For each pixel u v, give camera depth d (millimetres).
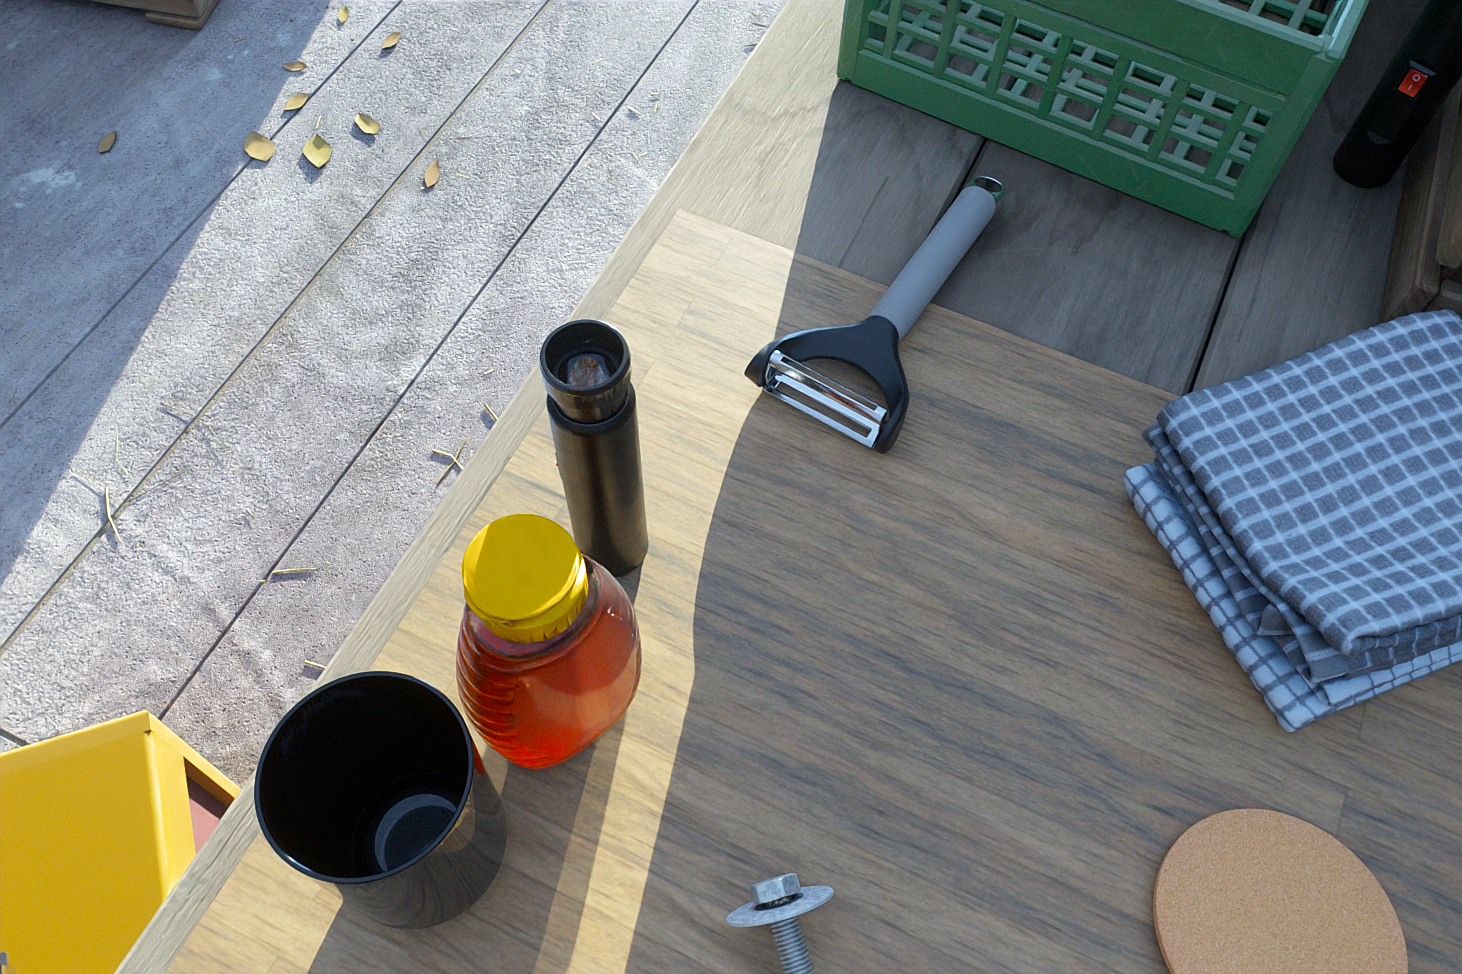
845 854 508
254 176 1744
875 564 576
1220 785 525
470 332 1612
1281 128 618
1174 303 663
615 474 489
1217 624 550
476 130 1799
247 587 1420
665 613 561
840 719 537
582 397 438
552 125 1807
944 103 718
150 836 860
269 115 1806
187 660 1373
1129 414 622
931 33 689
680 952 487
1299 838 509
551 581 410
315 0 1936
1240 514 525
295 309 1626
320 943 486
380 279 1654
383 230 1698
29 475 1490
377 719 461
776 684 545
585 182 1751
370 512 1473
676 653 551
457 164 1764
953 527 587
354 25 1909
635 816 514
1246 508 525
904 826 514
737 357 635
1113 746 533
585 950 487
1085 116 734
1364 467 532
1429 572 498
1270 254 682
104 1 1892
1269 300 665
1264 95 611
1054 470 604
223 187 1733
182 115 1803
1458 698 548
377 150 1775
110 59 1860
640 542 555
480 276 1660
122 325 1607
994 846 511
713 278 662
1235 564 538
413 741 486
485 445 609
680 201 694
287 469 1501
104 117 1798
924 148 719
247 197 1724
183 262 1663
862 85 739
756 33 1917
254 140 1779
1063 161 706
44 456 1504
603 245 1692
